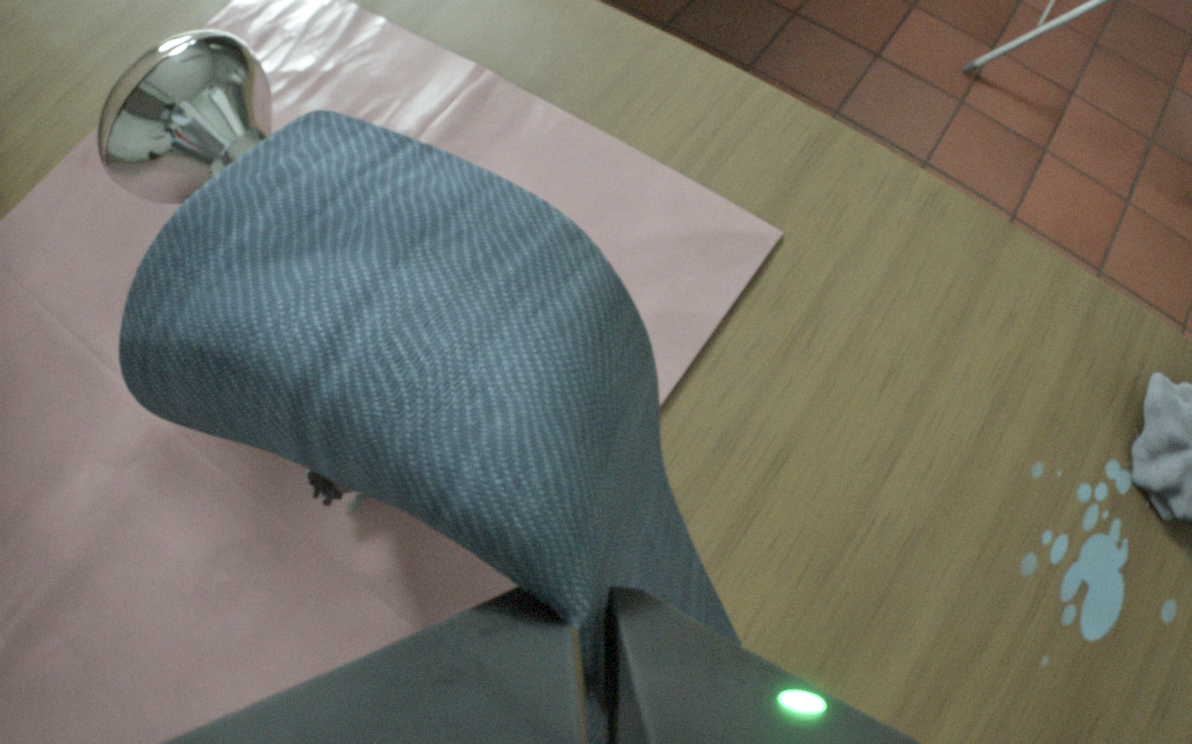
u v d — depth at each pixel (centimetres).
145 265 9.7
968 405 28.3
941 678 24.9
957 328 29.4
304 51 34.6
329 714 5.5
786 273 30.2
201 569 26.4
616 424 10.2
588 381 9.8
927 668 25.1
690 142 32.4
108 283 30.5
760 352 29.1
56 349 29.4
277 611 25.9
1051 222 134.0
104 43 35.6
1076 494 27.0
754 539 26.7
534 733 5.8
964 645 25.3
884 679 25.0
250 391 9.1
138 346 9.7
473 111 32.8
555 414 9.1
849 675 25.1
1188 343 29.0
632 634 8.1
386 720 5.6
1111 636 25.2
